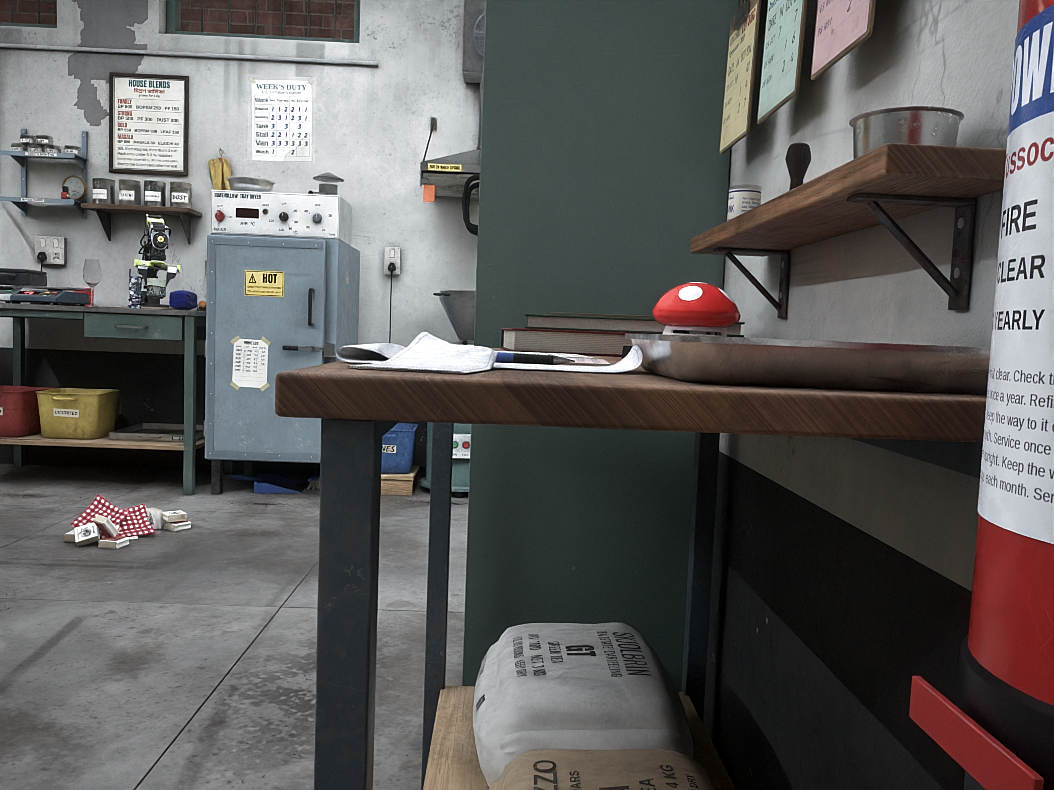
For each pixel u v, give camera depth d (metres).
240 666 1.940
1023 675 0.324
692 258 1.440
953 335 0.704
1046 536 0.314
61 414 3.818
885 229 0.838
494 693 1.101
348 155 4.315
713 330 1.005
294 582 2.582
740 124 1.228
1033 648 0.319
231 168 4.302
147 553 2.832
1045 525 0.315
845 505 0.910
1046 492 0.315
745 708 1.237
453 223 4.358
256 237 3.685
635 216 1.431
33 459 4.384
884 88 0.852
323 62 4.259
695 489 1.352
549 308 1.439
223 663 1.951
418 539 3.166
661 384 0.509
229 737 1.608
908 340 0.782
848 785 0.875
